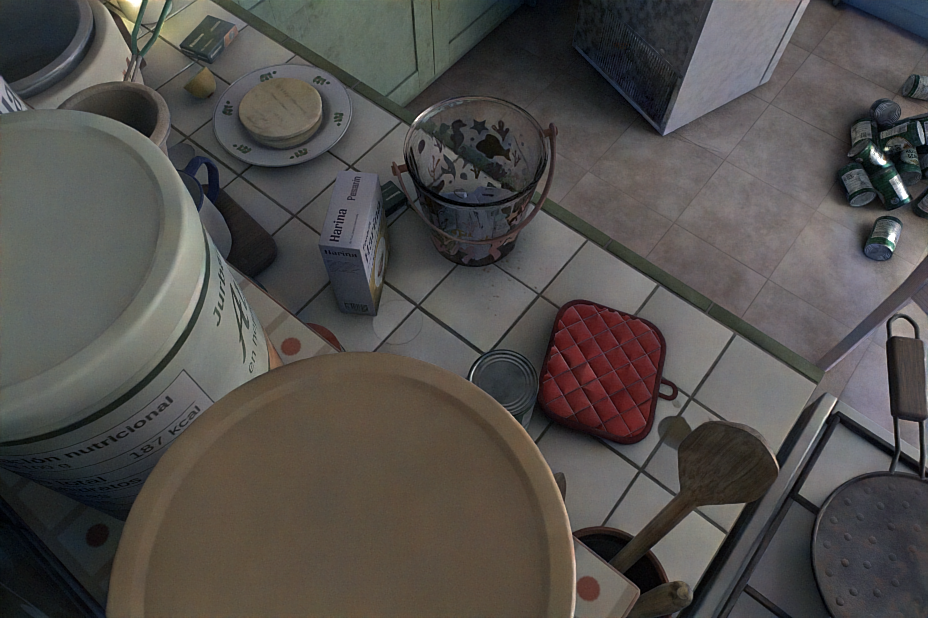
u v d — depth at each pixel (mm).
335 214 722
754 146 2138
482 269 867
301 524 158
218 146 960
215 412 169
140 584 151
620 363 790
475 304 843
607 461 751
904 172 2014
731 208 2024
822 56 2329
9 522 295
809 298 1880
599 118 2190
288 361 337
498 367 686
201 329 213
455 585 152
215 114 963
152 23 1079
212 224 804
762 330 1833
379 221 784
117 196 203
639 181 2070
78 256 193
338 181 743
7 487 307
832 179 2077
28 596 241
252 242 865
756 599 700
